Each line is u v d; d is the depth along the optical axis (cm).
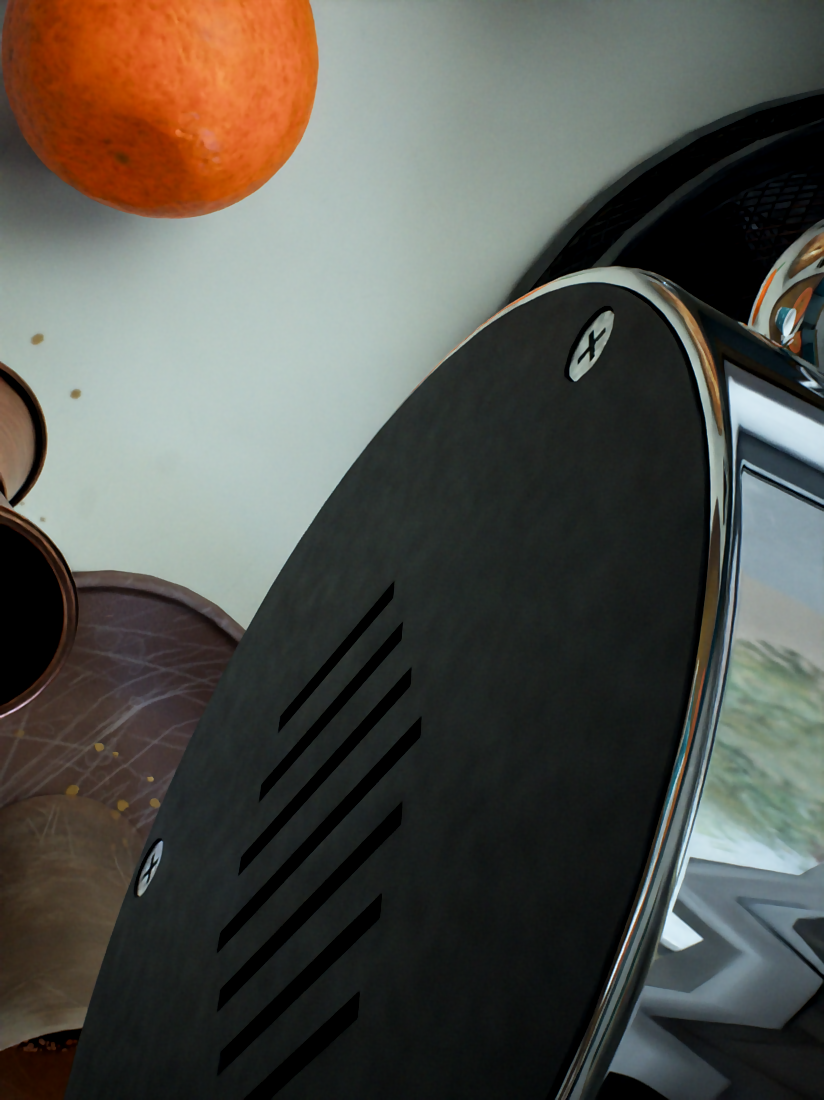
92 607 42.6
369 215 42.4
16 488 40.7
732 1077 6.5
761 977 6.5
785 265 10.9
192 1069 10.0
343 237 42.4
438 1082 7.2
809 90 44.0
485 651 8.8
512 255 43.7
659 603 7.4
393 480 11.6
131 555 44.0
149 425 42.9
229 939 10.6
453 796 8.4
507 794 7.9
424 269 43.2
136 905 12.6
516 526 9.2
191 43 33.3
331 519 12.5
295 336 43.0
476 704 8.6
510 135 42.5
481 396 10.7
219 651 43.8
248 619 45.4
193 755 13.0
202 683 44.8
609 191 43.0
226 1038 9.7
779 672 6.9
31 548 34.2
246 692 12.5
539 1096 6.5
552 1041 6.6
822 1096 6.6
